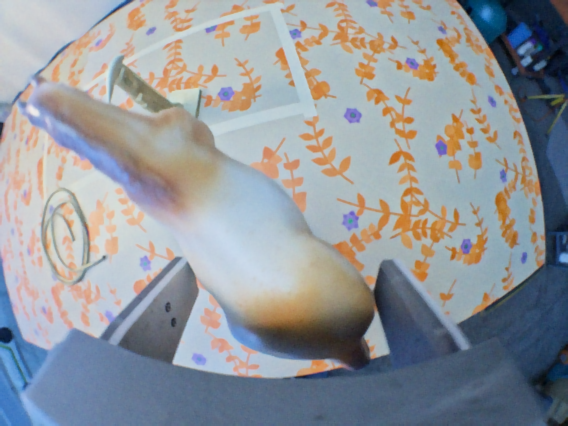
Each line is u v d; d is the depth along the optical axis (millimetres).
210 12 327
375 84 303
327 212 297
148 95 228
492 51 1066
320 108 305
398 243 289
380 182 295
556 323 879
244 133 308
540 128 1009
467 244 282
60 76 351
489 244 278
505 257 274
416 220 289
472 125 290
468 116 292
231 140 309
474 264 279
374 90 302
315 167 301
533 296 946
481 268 277
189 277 92
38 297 321
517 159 281
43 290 320
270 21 318
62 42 346
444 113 294
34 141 344
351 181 297
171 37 328
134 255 308
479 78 293
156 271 305
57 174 329
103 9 332
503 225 278
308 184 300
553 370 759
